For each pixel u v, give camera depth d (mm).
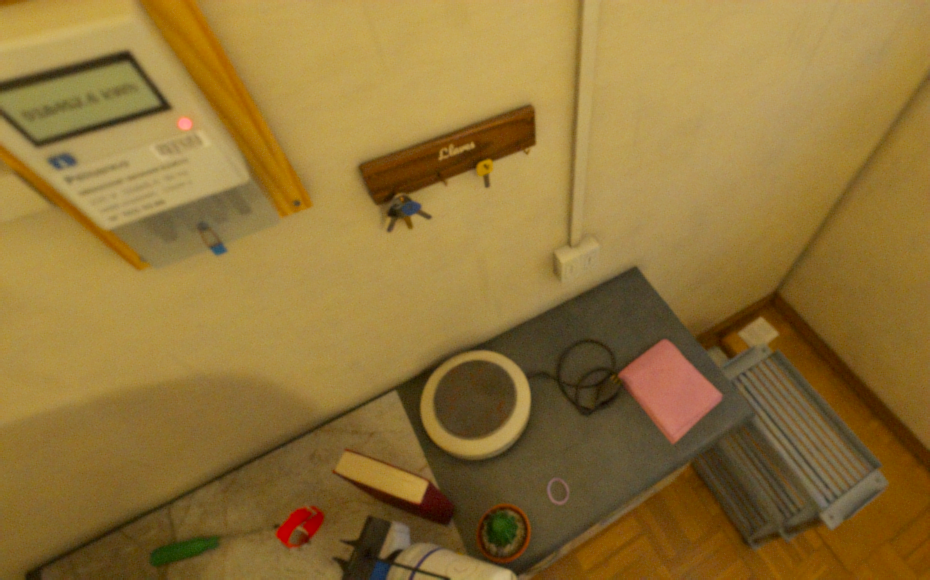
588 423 1023
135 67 358
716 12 733
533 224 884
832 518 1209
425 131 618
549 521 922
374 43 507
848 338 1961
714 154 1038
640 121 828
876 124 1388
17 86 332
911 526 1776
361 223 674
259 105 492
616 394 1042
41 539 809
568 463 979
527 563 887
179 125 402
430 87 577
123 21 338
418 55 541
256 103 489
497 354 1036
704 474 1748
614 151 851
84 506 805
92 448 719
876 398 1957
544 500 941
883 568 1702
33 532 786
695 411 1037
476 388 980
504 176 753
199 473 908
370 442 986
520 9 564
